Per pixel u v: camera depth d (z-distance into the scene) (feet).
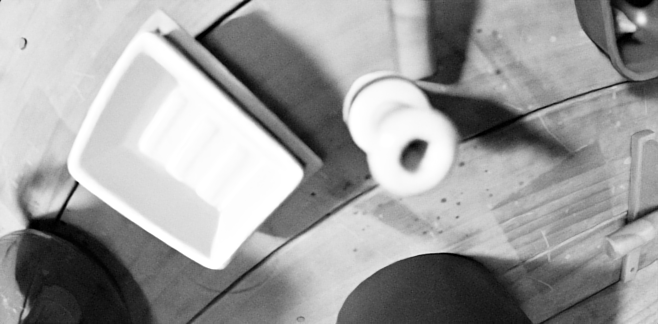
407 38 0.382
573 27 0.480
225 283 0.697
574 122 0.685
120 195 0.316
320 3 0.337
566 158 0.769
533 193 0.834
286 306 0.838
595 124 0.702
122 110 0.245
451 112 0.590
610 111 0.678
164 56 0.211
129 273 0.535
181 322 0.716
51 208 0.307
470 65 0.516
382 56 0.455
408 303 0.726
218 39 0.309
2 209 0.202
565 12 0.449
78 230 0.385
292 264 0.744
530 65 0.542
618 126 0.722
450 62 0.501
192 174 0.420
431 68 0.448
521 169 0.760
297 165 0.436
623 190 0.925
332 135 0.545
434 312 0.696
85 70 0.192
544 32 0.484
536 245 1.003
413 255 0.869
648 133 0.726
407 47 0.397
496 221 0.873
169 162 0.379
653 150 0.721
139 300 0.599
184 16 0.244
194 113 0.345
